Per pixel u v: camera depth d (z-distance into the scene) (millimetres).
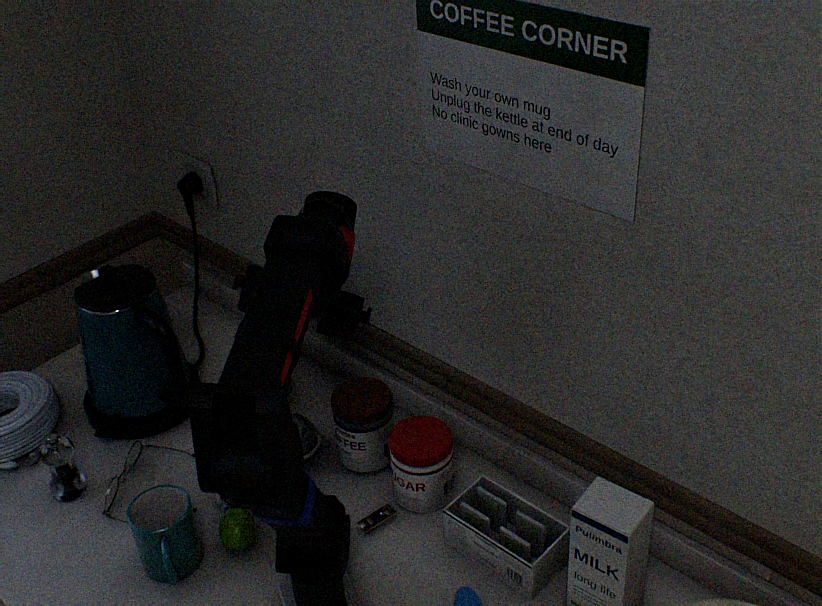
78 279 1731
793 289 923
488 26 1042
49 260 1673
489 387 1315
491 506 1231
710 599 1044
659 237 1007
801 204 879
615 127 983
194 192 1609
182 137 1608
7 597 1221
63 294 1718
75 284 1730
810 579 1057
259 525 1294
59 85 1577
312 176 1396
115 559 1261
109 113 1663
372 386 1349
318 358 1576
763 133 874
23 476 1402
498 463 1353
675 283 1019
